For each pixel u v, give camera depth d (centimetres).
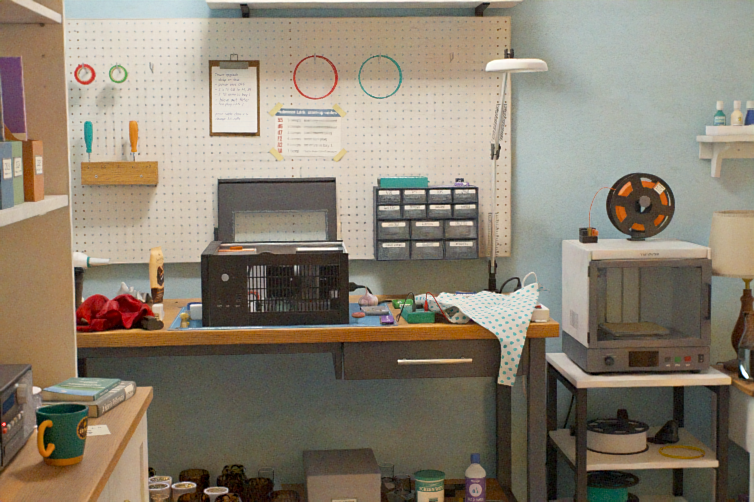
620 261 364.6
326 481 363.1
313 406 409.6
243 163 398.3
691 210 411.5
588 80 405.3
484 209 404.7
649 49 405.6
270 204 397.7
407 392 411.2
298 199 398.5
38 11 238.3
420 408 412.0
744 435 370.2
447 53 399.2
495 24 399.3
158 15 394.6
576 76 404.9
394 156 401.2
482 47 399.7
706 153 408.1
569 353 391.4
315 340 336.9
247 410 408.3
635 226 385.9
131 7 393.9
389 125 400.1
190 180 397.7
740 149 408.7
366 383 410.0
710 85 408.0
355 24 396.4
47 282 266.3
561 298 411.5
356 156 400.4
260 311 340.3
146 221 398.1
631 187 384.7
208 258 338.1
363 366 341.4
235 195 397.5
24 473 203.8
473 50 399.6
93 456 213.9
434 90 400.0
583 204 409.0
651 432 404.0
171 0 394.4
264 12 396.6
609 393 415.6
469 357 343.1
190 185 397.9
